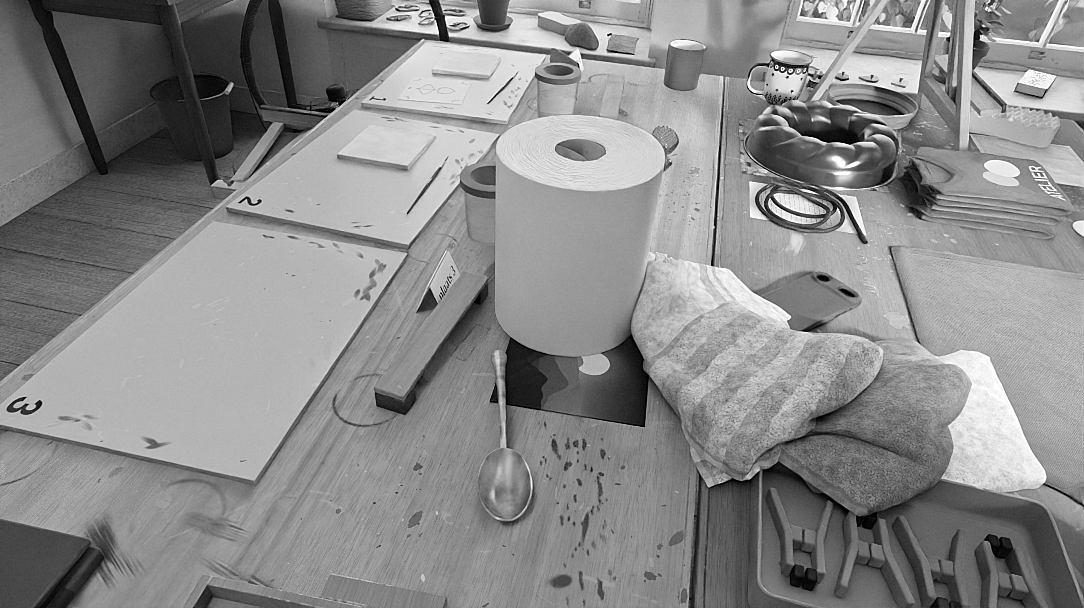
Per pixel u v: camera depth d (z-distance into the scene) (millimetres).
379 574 588
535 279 756
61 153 2468
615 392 770
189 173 2629
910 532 620
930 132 1402
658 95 1495
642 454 705
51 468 658
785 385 670
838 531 640
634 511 650
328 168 1145
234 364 770
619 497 662
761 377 691
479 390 766
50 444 681
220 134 2685
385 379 731
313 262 931
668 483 678
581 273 738
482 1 2666
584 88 1507
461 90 1441
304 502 641
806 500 666
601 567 603
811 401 648
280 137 1874
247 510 632
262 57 2929
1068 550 638
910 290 949
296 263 927
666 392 725
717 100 1487
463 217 1056
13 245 2204
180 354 778
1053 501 682
